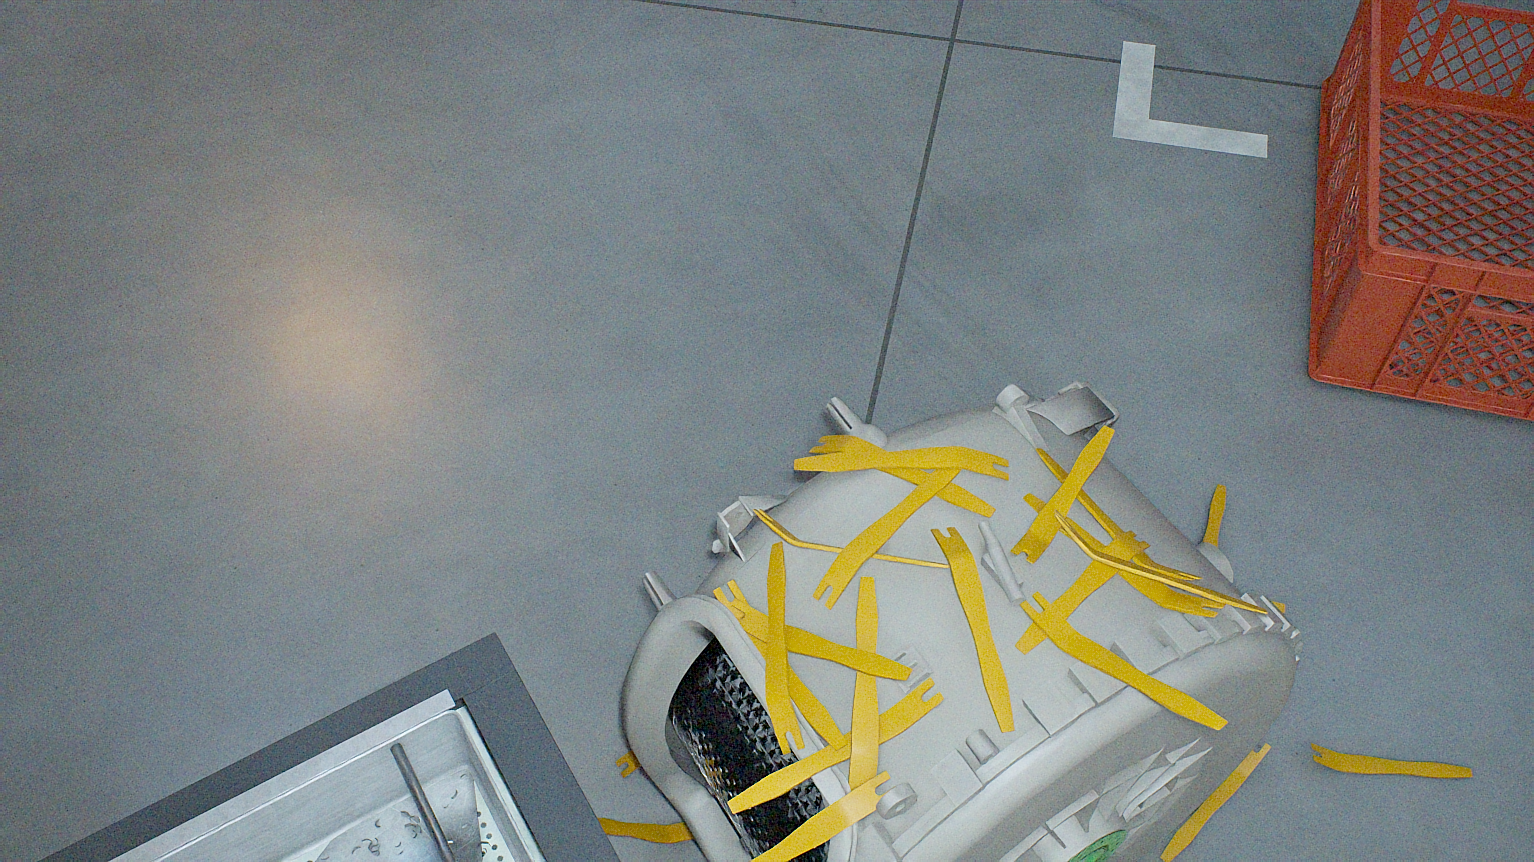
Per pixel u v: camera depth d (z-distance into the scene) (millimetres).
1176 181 2121
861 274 2020
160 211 2109
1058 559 1140
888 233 2066
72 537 1779
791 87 2253
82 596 1729
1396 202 2086
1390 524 1767
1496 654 1662
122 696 1651
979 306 1983
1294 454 1831
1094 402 1323
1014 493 1184
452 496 1808
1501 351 1917
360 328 1973
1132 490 1276
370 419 1881
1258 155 2150
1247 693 1195
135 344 1960
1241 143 2166
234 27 2356
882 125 2200
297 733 1261
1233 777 1574
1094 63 2278
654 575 1300
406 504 1802
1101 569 1129
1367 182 1810
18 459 1849
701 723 1264
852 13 2358
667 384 1909
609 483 1817
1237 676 1134
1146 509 1250
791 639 1144
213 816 1214
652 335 1959
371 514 1793
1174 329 1955
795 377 1913
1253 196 2101
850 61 2288
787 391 1900
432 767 1318
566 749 1606
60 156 2181
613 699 1642
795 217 2087
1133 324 1961
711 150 2172
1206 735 1223
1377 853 1526
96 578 1744
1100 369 1915
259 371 1930
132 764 1602
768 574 1174
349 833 1303
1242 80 2251
